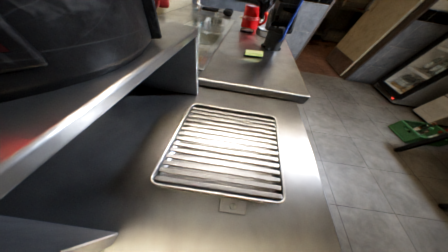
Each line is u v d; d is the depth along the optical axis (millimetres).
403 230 895
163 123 235
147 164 184
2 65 51
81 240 99
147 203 154
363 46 2163
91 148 190
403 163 1278
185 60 230
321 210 171
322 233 154
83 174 167
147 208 151
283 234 150
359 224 889
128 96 272
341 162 1204
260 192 155
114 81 85
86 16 64
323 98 1902
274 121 248
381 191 1062
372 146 1382
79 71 73
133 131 217
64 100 70
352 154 1280
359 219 909
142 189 163
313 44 3787
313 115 1614
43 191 151
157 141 210
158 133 220
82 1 61
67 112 65
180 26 184
